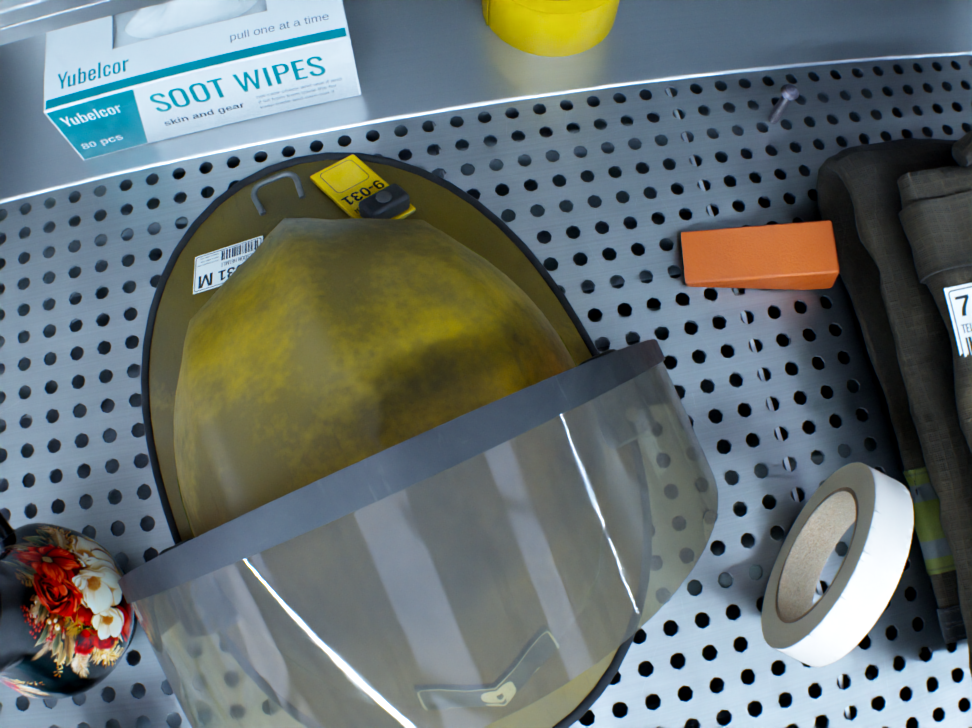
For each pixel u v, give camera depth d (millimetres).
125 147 526
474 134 534
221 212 506
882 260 448
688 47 559
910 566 451
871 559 344
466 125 536
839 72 558
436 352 313
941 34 573
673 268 723
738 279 487
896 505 360
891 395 465
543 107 557
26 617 328
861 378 486
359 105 540
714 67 554
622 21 565
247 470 304
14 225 512
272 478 301
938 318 435
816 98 549
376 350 307
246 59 475
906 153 472
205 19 485
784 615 402
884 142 488
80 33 483
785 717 425
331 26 482
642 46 558
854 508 416
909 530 351
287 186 509
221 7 483
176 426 354
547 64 552
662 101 545
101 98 469
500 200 519
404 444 254
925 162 465
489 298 339
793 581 430
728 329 495
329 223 371
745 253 489
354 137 532
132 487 460
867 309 483
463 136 533
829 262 473
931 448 416
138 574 290
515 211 517
